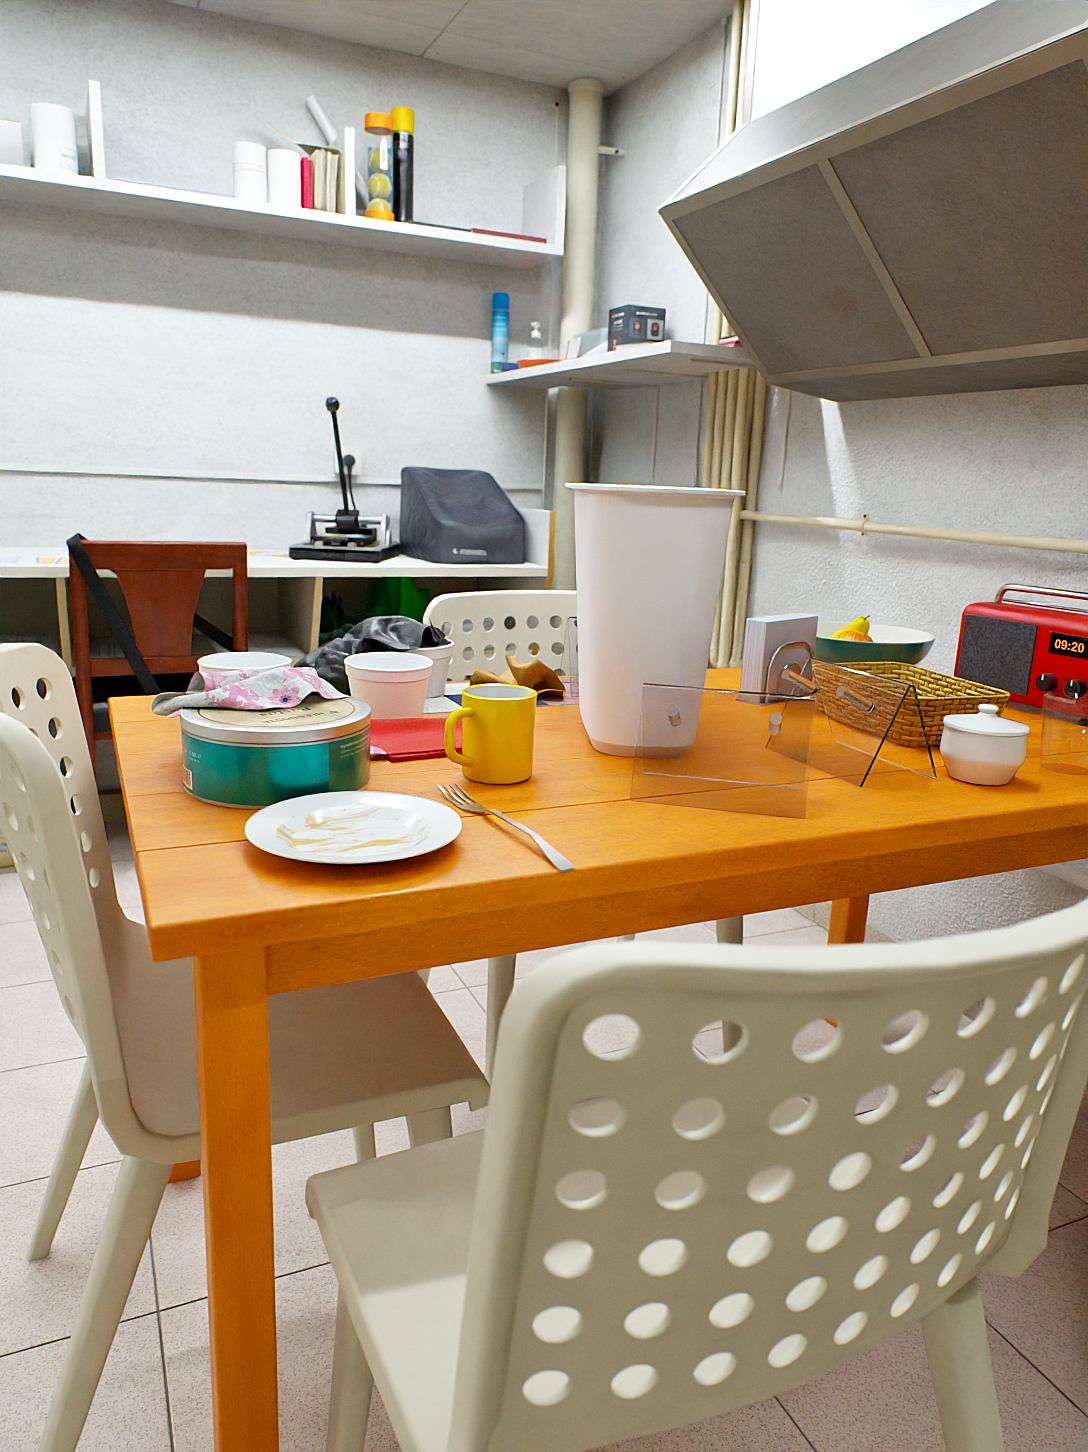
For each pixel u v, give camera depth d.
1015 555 1.976
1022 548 1.961
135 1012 1.163
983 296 1.662
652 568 1.160
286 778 0.989
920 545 2.195
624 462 3.331
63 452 2.876
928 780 1.190
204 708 1.053
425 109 3.059
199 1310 1.330
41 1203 1.509
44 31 2.639
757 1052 0.509
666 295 3.040
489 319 3.284
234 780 0.986
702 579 1.171
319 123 2.910
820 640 1.695
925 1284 0.679
